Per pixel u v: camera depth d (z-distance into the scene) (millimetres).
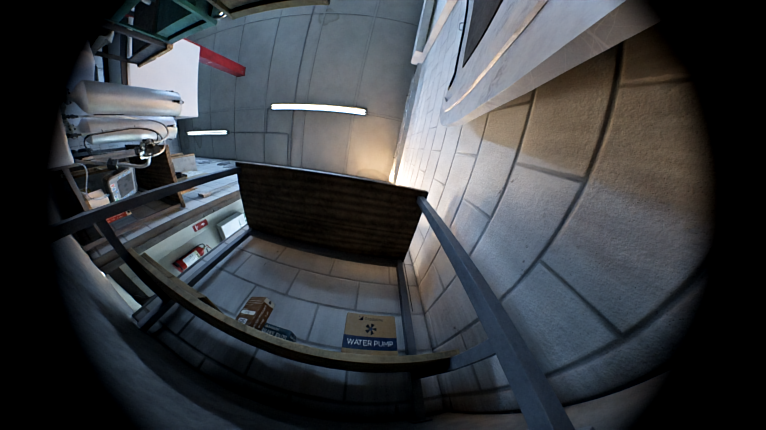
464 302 416
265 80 2159
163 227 544
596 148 111
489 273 352
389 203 783
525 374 80
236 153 2840
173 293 169
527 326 182
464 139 607
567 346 93
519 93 103
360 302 677
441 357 223
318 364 274
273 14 1429
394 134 2882
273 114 2540
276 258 786
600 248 99
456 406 218
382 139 2927
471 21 334
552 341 121
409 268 993
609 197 94
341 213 805
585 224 131
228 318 184
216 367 192
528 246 248
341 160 3102
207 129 2424
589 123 116
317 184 730
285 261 788
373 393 296
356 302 674
